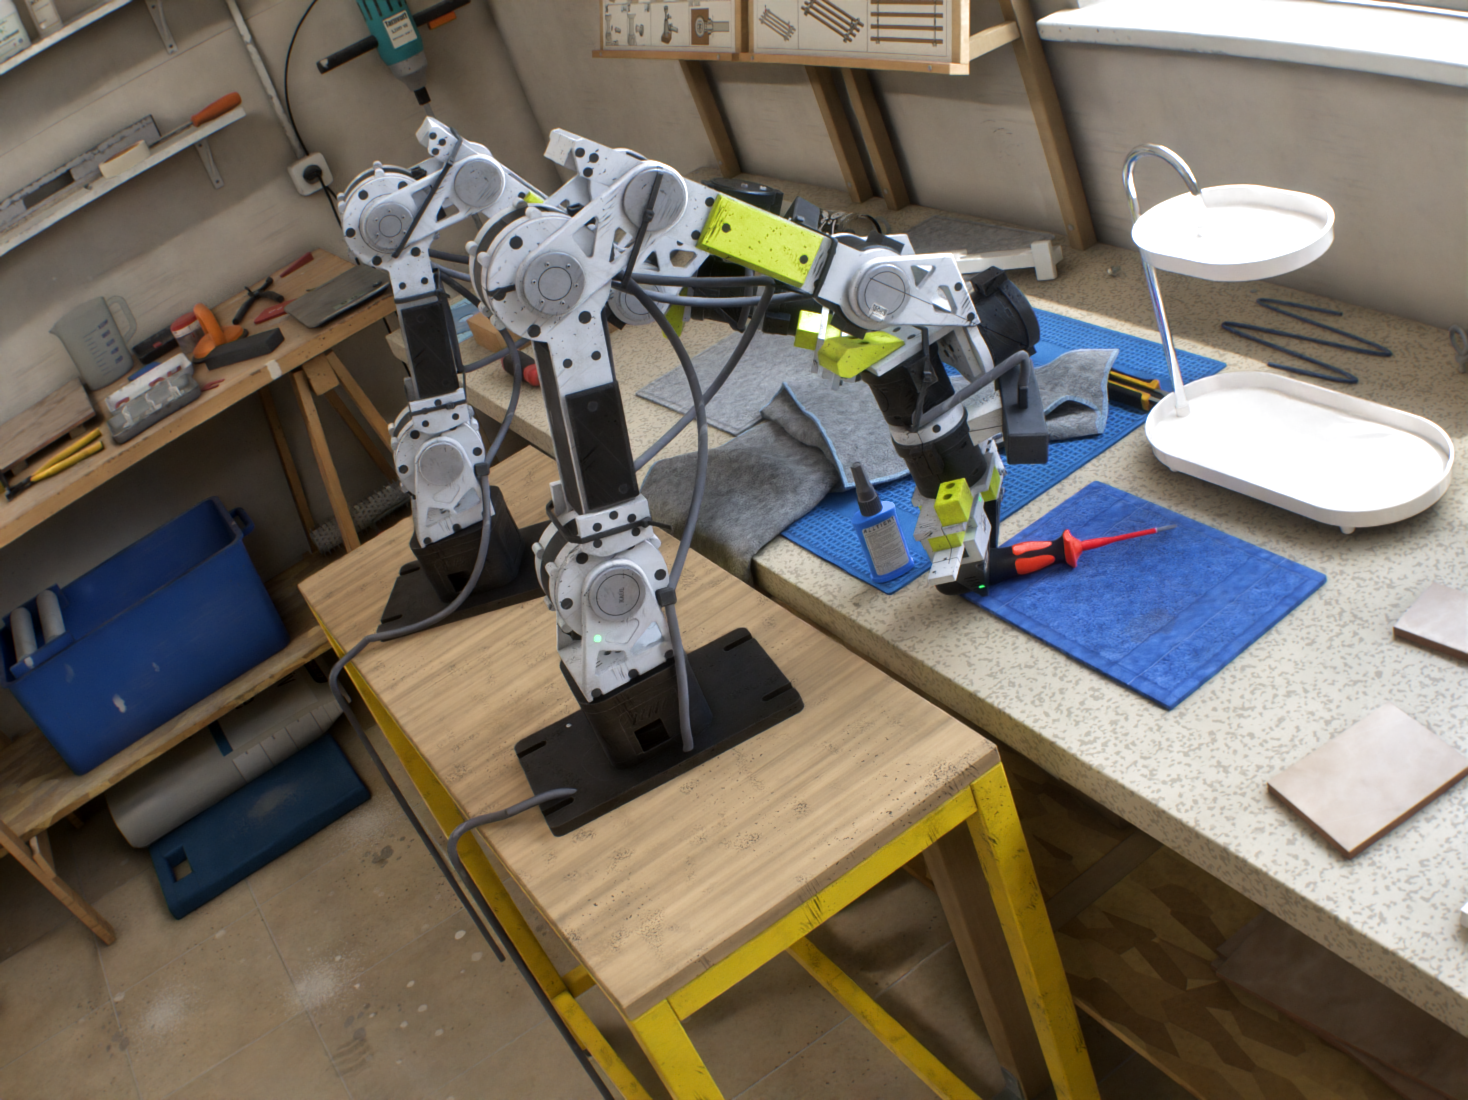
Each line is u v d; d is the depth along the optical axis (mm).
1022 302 1100
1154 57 1457
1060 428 1363
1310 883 849
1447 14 1169
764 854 1005
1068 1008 1155
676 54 2026
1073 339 1525
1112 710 1046
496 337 2044
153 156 2573
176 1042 2313
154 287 2833
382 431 2574
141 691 2627
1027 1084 1684
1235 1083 1354
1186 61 1419
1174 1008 1461
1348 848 848
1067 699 1073
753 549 1386
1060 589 1178
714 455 1515
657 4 2075
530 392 1923
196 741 2872
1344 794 885
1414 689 945
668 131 2586
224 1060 2240
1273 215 1135
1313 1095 1303
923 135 1920
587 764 1142
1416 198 1250
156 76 2693
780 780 1064
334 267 2775
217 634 2668
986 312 1101
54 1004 2507
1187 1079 1381
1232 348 1403
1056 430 1364
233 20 2730
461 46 2979
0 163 2591
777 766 1078
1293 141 1353
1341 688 974
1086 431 1352
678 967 943
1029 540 1249
